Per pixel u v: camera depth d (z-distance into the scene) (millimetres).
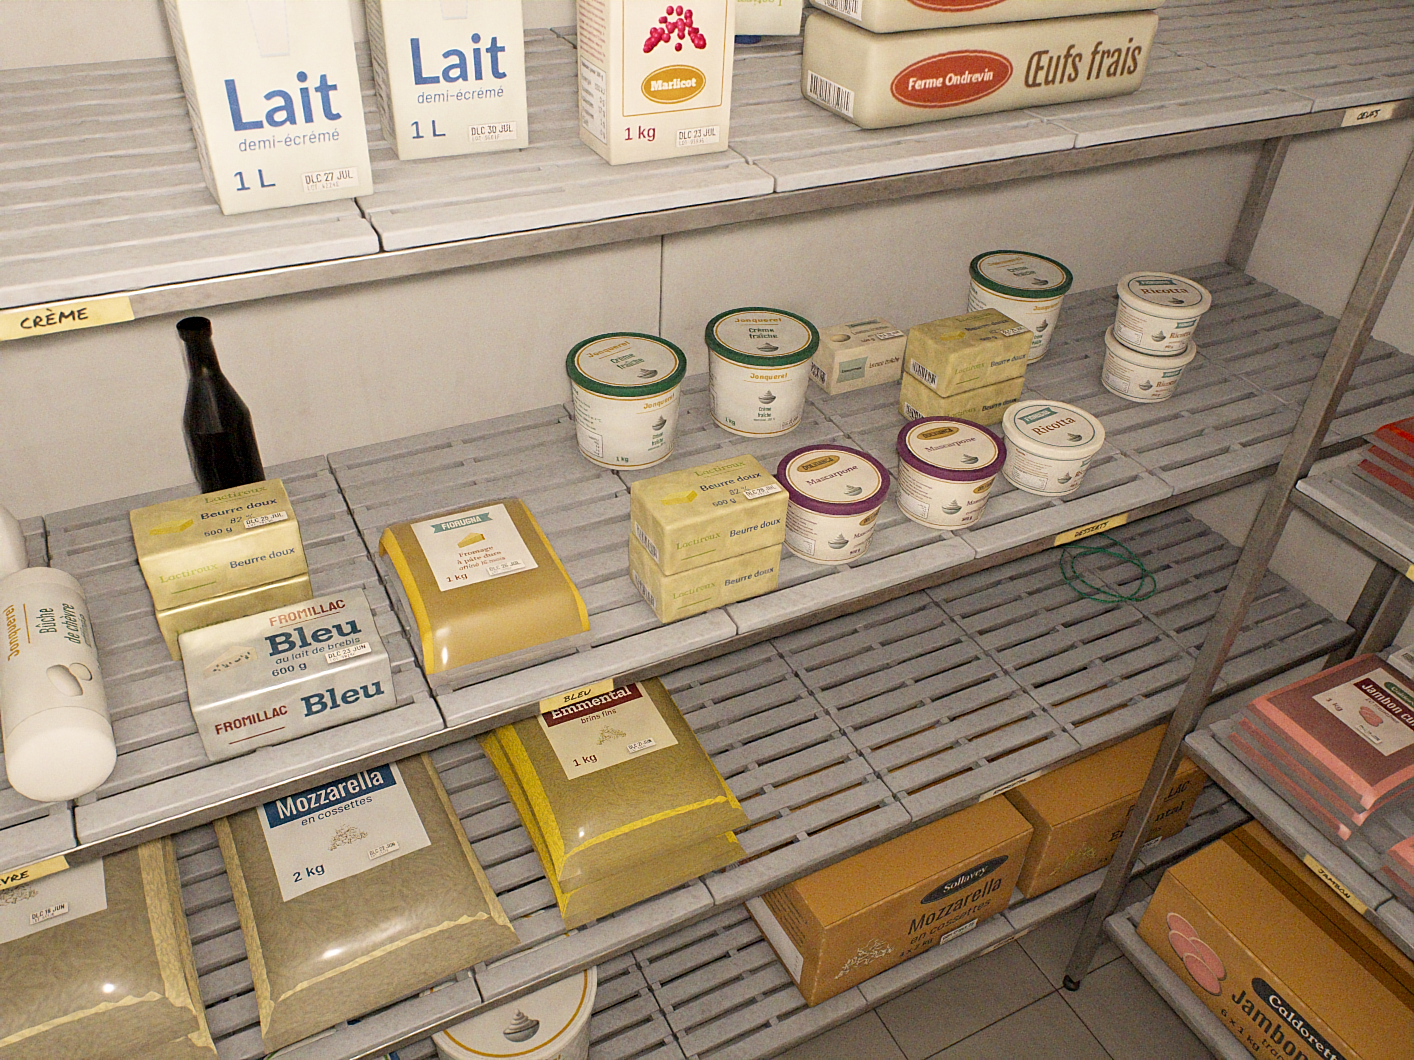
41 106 846
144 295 639
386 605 1049
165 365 1146
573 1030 1401
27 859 820
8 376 1083
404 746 932
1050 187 1574
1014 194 1550
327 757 900
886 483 1102
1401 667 1560
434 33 744
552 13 1128
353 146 708
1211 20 1240
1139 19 942
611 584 1084
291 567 976
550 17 1129
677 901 1294
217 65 645
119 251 652
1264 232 1775
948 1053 1831
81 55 966
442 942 1195
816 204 818
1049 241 1632
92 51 968
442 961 1201
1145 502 1247
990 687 1594
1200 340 1553
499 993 1200
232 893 1281
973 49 874
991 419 1341
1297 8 1309
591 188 757
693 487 1016
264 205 701
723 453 1276
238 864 1229
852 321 1418
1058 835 1724
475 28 752
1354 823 1384
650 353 1234
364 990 1166
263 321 1167
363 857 1226
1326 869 1384
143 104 858
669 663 1028
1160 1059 1838
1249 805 1468
